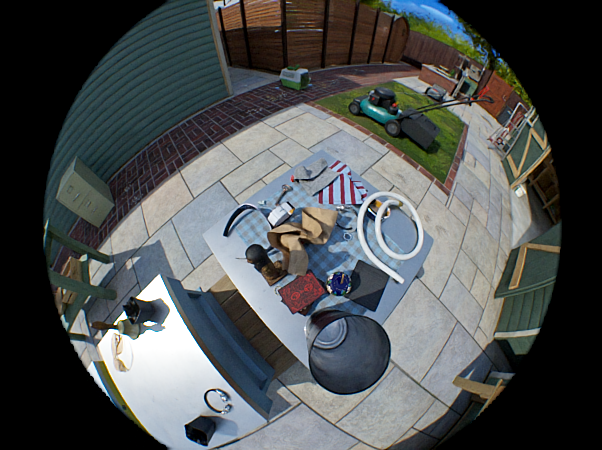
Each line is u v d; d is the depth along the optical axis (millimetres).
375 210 465
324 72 2784
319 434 542
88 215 956
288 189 494
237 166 1429
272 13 1560
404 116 1424
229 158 1482
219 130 1726
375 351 182
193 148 1595
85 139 857
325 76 2633
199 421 189
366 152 1526
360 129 1714
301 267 340
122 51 548
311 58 2620
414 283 977
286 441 512
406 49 4441
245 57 2934
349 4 1690
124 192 1353
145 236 1115
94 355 516
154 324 316
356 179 515
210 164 1456
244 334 610
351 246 417
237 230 435
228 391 261
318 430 559
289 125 1718
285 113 1850
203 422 191
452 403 505
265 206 467
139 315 275
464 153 1705
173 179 1391
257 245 220
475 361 636
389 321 878
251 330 619
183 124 1893
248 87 2371
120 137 1326
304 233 355
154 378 241
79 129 697
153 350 281
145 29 545
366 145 1577
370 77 2817
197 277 993
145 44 726
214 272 1015
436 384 628
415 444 373
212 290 688
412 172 1432
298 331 329
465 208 1262
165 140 1739
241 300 675
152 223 1172
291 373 753
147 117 1487
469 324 793
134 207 1253
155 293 356
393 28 2934
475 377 562
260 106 1966
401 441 427
